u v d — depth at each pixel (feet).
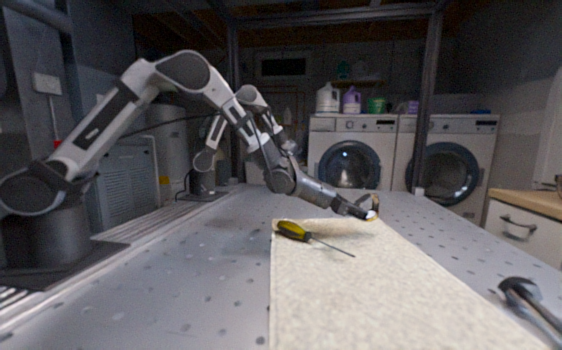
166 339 0.822
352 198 2.939
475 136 5.112
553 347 0.830
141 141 5.406
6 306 0.842
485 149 5.126
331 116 5.553
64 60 3.998
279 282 1.147
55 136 3.746
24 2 3.228
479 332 0.867
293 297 1.039
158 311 0.954
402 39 7.240
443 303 1.020
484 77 5.665
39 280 0.968
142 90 1.087
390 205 2.647
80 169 1.061
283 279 1.172
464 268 1.334
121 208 4.883
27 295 0.902
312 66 7.844
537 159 4.026
